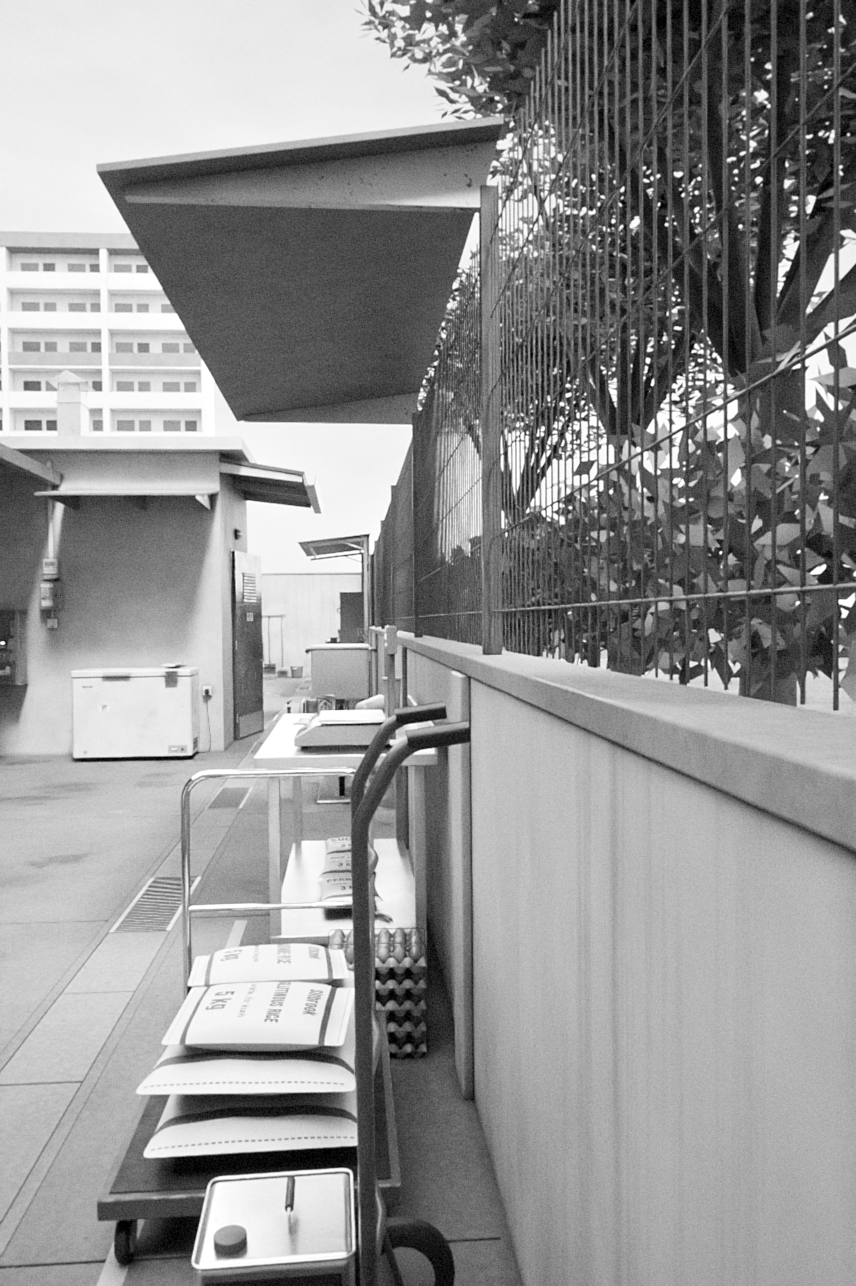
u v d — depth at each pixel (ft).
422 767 10.948
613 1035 4.083
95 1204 7.370
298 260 11.141
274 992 7.354
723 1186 2.879
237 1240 4.944
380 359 15.975
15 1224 7.137
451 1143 8.176
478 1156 7.973
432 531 15.605
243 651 36.772
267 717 44.921
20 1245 6.892
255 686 38.186
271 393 17.126
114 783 26.800
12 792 25.533
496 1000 7.433
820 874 2.258
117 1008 11.125
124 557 32.785
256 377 15.912
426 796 14.143
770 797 2.427
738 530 5.758
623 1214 3.965
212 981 7.805
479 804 8.277
